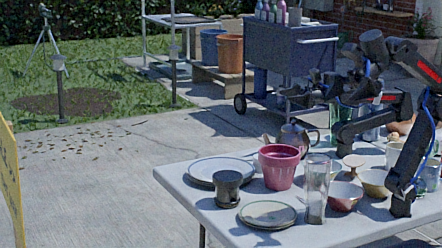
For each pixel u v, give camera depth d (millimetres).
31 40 8491
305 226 1657
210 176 1952
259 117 5146
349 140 2154
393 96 2175
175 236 3050
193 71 6299
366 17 7943
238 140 4541
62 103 4880
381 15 7683
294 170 1884
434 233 3130
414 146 1678
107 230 3100
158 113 5212
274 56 4666
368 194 1856
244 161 2059
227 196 1744
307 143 2144
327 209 1766
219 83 6353
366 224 1676
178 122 4964
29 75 6453
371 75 1502
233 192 1747
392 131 2461
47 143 4400
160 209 3353
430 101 1681
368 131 2362
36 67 6908
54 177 3776
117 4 9083
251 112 5293
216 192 1762
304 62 4558
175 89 5395
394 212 1723
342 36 7959
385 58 1520
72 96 5714
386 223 1684
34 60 7377
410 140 1697
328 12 8659
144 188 3633
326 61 4670
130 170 3913
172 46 5271
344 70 7115
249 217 1673
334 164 1988
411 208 1782
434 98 1677
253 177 1996
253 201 1768
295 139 2124
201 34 6063
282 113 4648
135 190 3602
